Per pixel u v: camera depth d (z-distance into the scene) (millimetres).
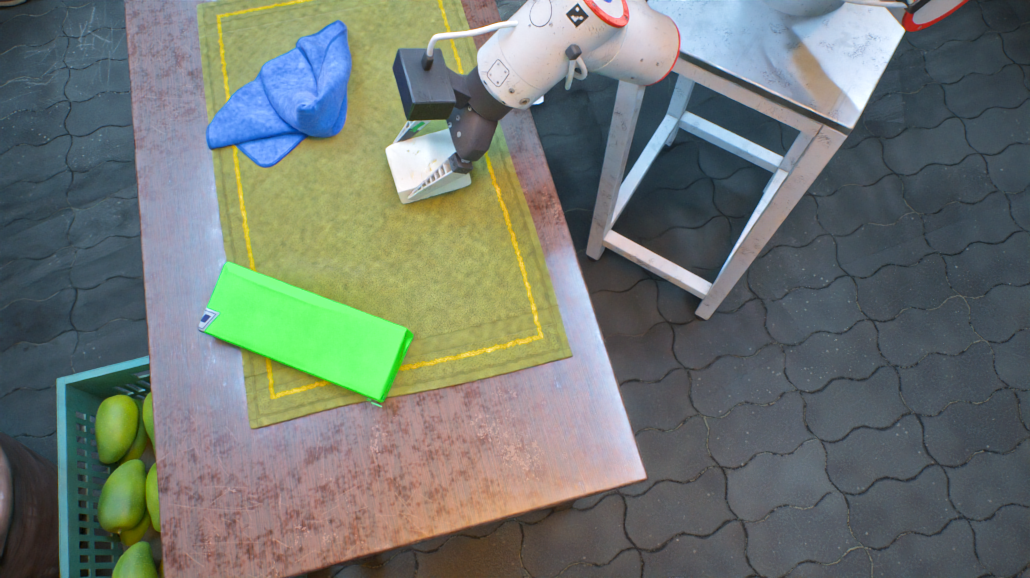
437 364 787
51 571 1351
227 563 720
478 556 1427
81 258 1697
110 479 1296
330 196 870
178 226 865
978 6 1905
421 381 781
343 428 768
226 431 770
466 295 817
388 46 952
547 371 785
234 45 960
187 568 720
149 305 827
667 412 1525
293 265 830
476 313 808
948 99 1799
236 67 946
